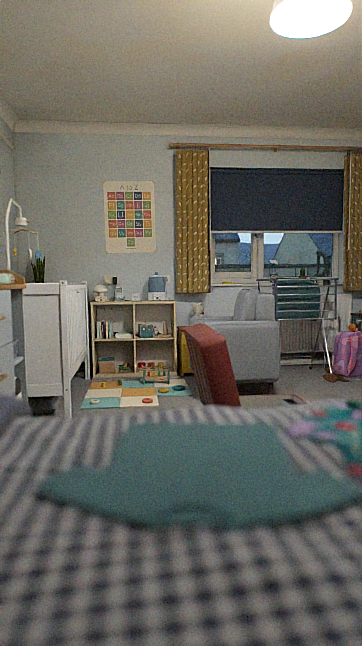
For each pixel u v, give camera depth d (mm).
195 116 4131
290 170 4573
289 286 3876
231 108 3950
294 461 715
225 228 4590
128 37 2784
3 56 2998
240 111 4022
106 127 4308
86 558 464
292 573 432
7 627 378
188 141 4427
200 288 4400
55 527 522
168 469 668
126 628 371
